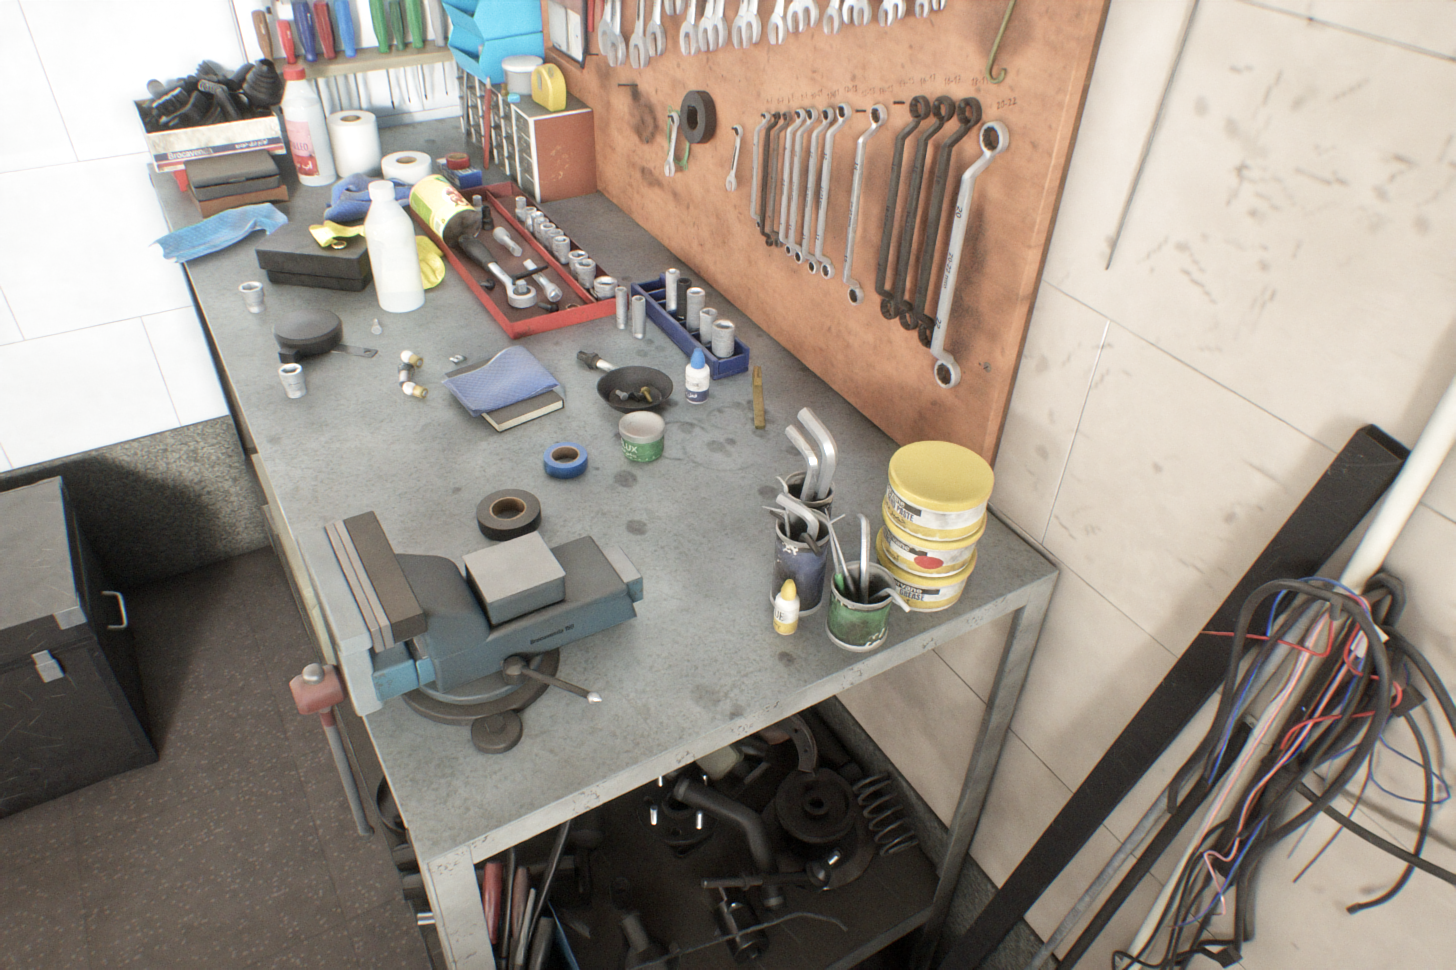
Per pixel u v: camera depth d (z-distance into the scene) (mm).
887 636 1076
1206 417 945
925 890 1596
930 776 1578
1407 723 863
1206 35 835
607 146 1840
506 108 1883
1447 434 746
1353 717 888
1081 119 965
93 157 1939
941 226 1135
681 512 1221
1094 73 938
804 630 1079
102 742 2003
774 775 1752
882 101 1158
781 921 1488
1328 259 803
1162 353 966
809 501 1096
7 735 1887
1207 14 829
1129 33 895
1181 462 985
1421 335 760
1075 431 1095
